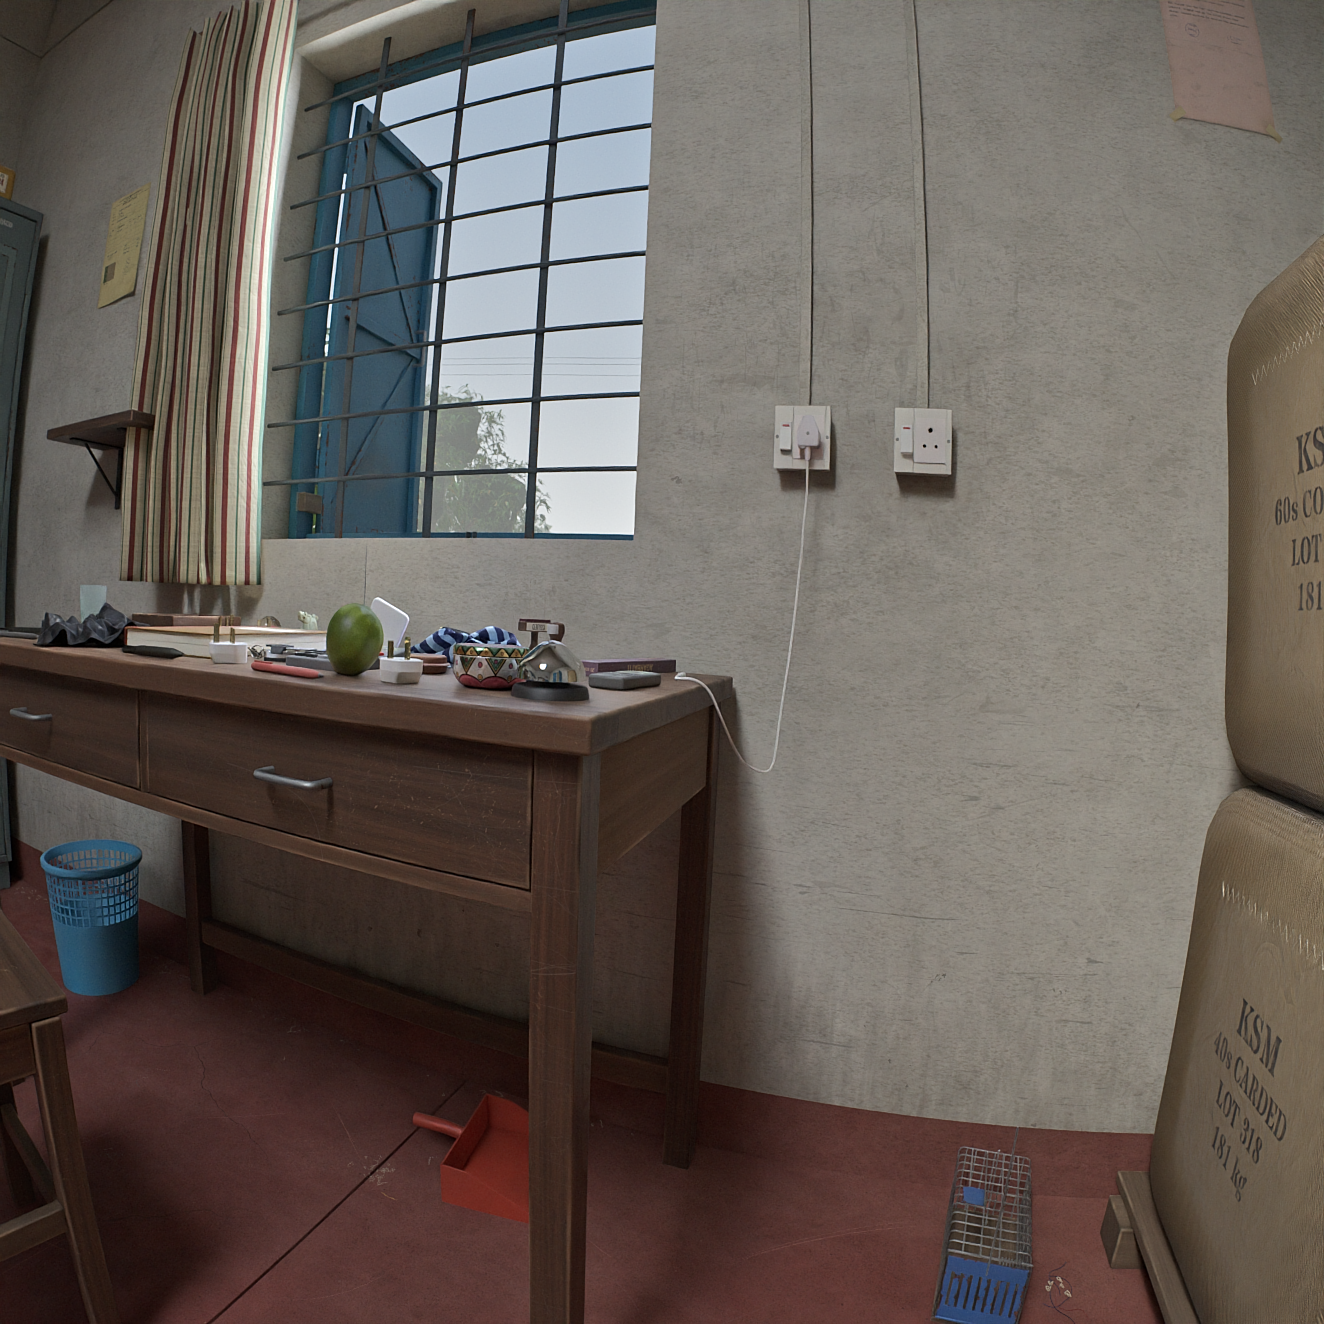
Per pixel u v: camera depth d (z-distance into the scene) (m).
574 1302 0.724
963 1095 1.183
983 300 1.149
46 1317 0.687
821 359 1.238
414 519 2.286
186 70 1.542
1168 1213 0.850
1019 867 1.154
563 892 0.696
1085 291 1.093
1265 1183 0.611
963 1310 0.874
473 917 1.472
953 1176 1.187
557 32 1.454
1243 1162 0.673
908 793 1.211
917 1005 1.209
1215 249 1.012
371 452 2.077
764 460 1.274
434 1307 0.907
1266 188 0.969
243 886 1.680
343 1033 1.595
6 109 1.997
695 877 1.245
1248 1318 0.562
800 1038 1.273
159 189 1.548
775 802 1.281
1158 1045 1.073
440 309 1.560
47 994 0.677
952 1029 1.190
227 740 0.833
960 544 1.176
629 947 1.370
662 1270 1.021
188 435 1.582
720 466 1.298
